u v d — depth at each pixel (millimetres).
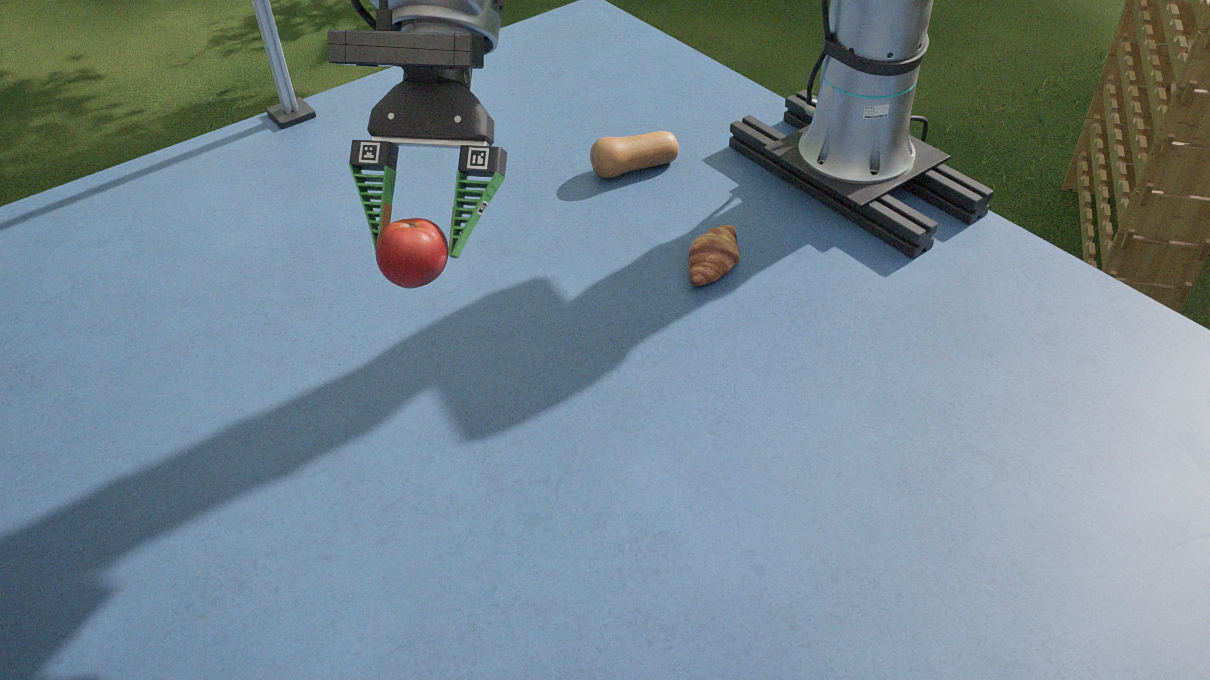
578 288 1269
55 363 1196
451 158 1499
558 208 1397
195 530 1010
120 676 894
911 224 1280
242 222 1395
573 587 948
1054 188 2936
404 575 963
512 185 1442
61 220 1412
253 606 943
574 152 1501
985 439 1067
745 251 1314
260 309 1258
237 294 1281
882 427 1083
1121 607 915
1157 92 2144
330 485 1047
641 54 1721
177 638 921
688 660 890
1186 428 1070
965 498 1011
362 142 870
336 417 1118
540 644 905
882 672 876
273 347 1205
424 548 986
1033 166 3010
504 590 948
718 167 1460
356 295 1272
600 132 1540
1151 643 888
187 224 1396
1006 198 2907
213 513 1025
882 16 1197
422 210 1404
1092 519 987
